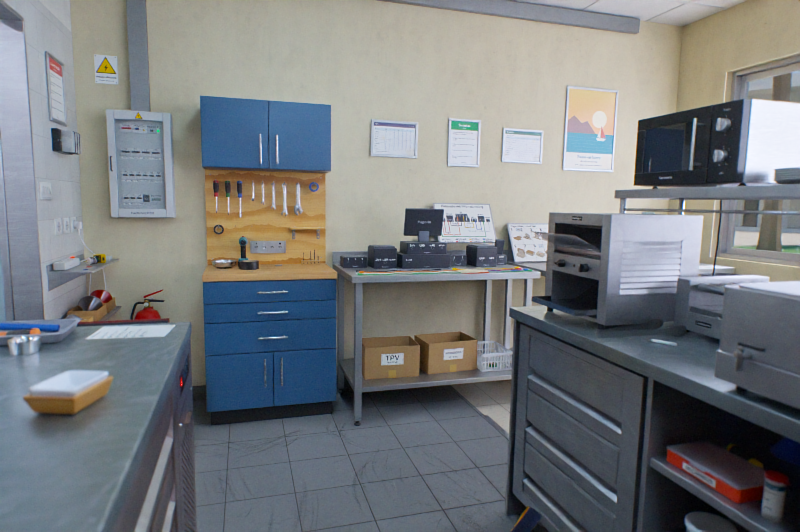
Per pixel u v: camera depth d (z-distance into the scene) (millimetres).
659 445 1449
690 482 1315
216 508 2255
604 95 4063
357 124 3553
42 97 2558
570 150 4037
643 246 1750
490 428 3113
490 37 3747
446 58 3673
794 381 1043
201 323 3421
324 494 2377
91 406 1012
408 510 2264
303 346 3128
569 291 2065
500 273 3219
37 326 1539
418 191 3734
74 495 708
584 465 1769
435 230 3452
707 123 1750
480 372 3425
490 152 3855
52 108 2674
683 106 4202
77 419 952
